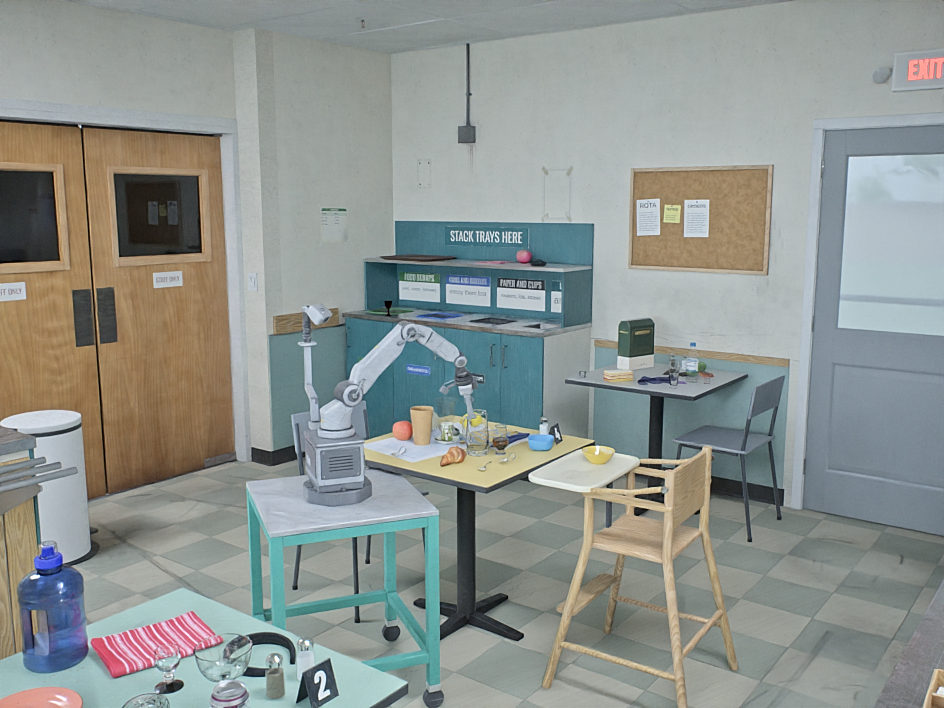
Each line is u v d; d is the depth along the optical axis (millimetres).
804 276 4807
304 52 5712
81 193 4919
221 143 5639
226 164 5636
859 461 4778
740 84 4892
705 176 5061
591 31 5387
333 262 6094
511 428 3808
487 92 5895
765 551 4394
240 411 5875
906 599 3861
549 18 5128
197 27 5309
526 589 3965
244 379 5828
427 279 6376
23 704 1700
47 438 4089
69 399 4979
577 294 5460
